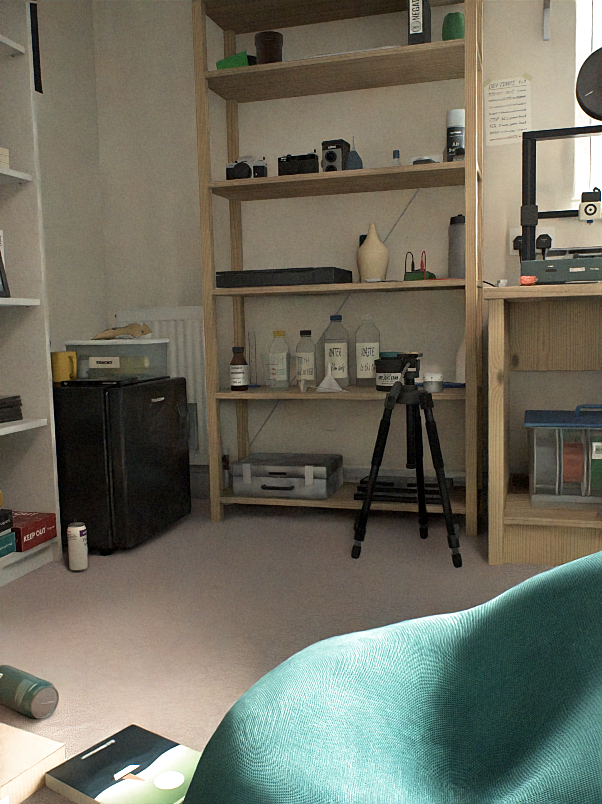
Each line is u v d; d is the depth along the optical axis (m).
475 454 2.397
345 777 0.692
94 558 2.294
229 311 2.929
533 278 2.036
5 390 2.271
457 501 2.509
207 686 1.467
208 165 2.555
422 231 2.691
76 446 2.272
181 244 2.956
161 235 2.975
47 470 2.259
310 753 0.712
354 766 0.729
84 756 1.200
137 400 2.298
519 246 2.544
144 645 1.661
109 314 3.076
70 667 1.564
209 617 1.809
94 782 1.131
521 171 2.577
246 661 1.571
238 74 2.492
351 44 2.692
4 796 1.096
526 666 0.835
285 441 2.921
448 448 2.747
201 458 2.929
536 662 0.824
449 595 1.912
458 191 2.642
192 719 1.346
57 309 2.755
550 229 2.534
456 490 2.669
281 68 2.444
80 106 2.886
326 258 2.799
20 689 1.355
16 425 2.108
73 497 2.294
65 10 2.790
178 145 2.916
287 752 0.699
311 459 2.711
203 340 2.876
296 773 0.664
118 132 2.980
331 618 1.785
